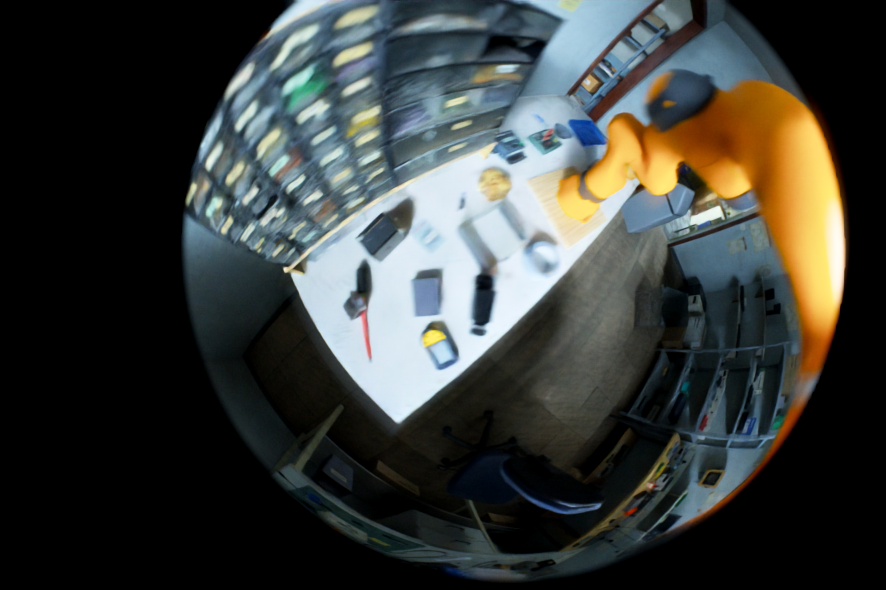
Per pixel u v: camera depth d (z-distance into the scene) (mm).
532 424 1162
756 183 57
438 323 475
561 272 658
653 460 892
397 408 365
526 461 589
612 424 1417
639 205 1879
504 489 570
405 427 844
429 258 506
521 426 1130
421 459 787
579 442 1243
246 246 124
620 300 1781
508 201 644
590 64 817
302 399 563
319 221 287
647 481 549
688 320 1859
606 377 1514
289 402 483
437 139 408
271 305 553
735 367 999
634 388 1628
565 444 1195
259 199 119
